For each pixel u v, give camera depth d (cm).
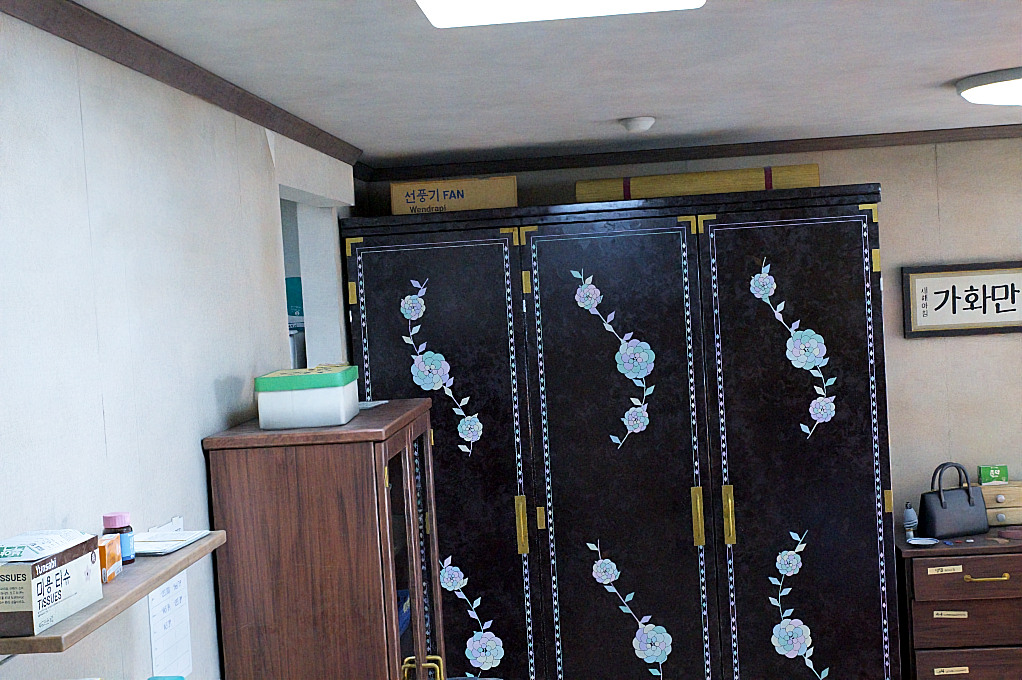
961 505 488.4
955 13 268.6
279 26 240.2
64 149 214.0
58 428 205.5
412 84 316.8
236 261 308.4
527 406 463.7
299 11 228.8
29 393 196.1
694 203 456.0
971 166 508.6
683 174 477.9
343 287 469.6
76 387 213.2
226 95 300.7
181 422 263.1
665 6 212.0
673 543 462.0
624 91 350.8
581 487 463.6
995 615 468.3
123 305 235.7
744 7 249.2
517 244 461.3
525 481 464.9
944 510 485.5
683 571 462.2
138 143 248.1
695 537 461.2
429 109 362.1
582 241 459.6
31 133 202.0
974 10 266.7
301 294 503.2
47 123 208.0
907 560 471.7
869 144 509.8
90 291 221.2
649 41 278.9
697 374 458.7
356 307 466.7
